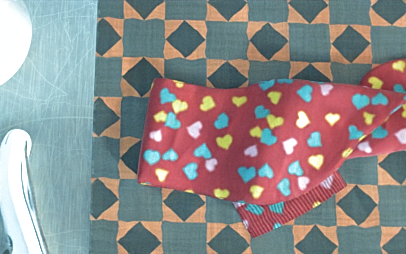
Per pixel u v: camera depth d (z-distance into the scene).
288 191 0.471
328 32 0.501
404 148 0.478
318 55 0.498
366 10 0.505
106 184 0.479
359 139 0.477
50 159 0.483
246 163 0.468
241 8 0.504
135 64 0.495
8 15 0.503
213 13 0.503
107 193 0.478
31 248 0.447
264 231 0.472
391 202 0.479
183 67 0.495
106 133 0.486
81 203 0.477
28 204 0.458
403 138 0.476
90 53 0.498
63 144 0.485
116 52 0.497
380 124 0.477
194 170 0.476
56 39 0.500
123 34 0.499
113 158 0.482
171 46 0.498
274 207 0.475
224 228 0.474
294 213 0.474
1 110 0.489
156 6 0.504
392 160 0.484
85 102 0.491
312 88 0.480
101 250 0.470
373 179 0.482
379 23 0.503
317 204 0.476
